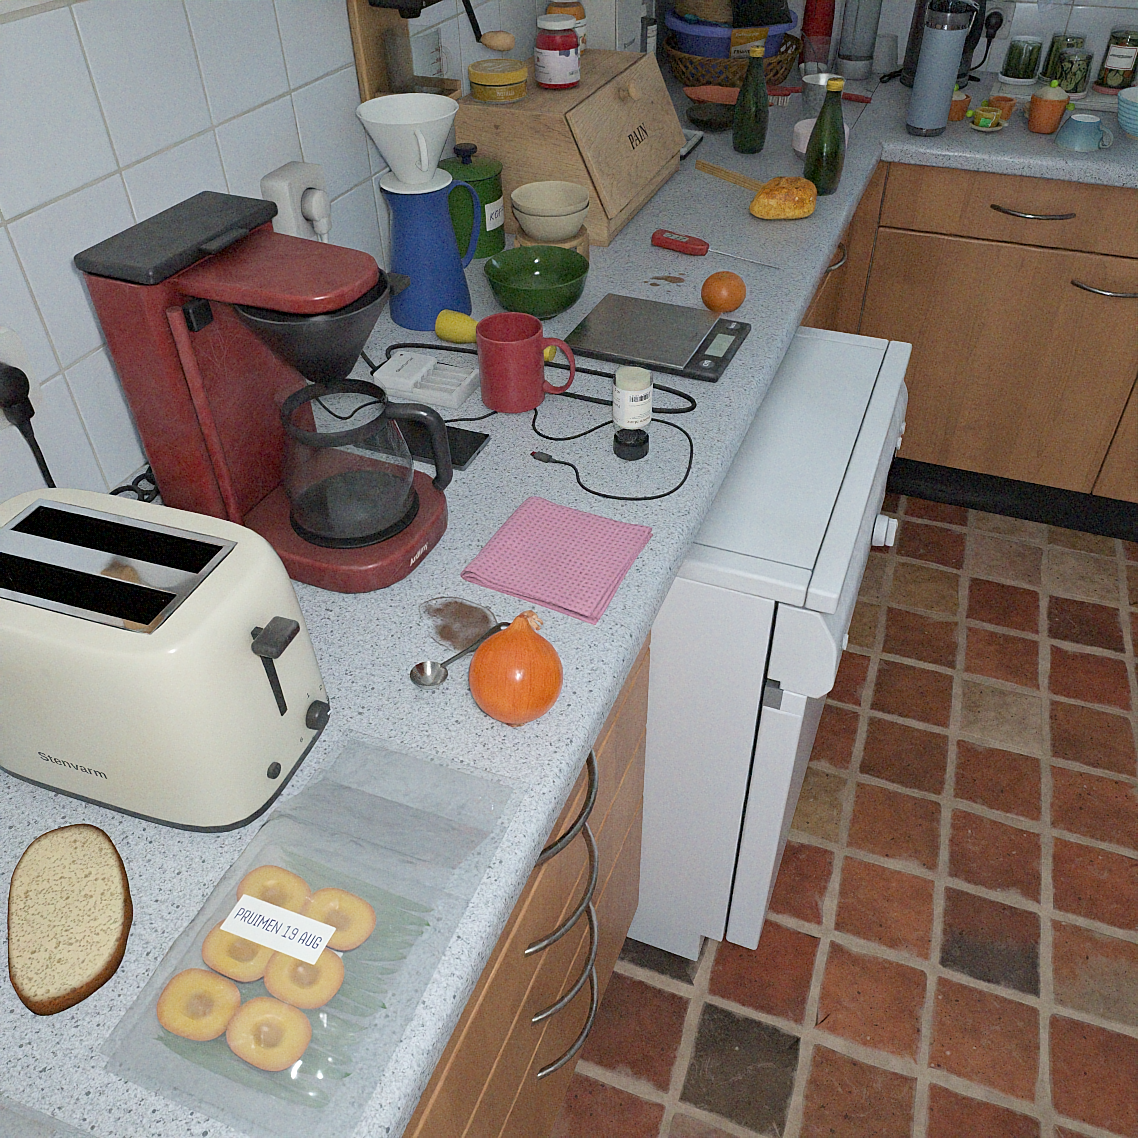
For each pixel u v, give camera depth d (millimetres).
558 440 1182
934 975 1604
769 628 1107
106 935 687
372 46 1351
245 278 836
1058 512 2463
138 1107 614
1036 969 1608
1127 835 1798
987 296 2161
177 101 1075
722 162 1934
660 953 1637
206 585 700
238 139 1175
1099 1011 1554
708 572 1087
